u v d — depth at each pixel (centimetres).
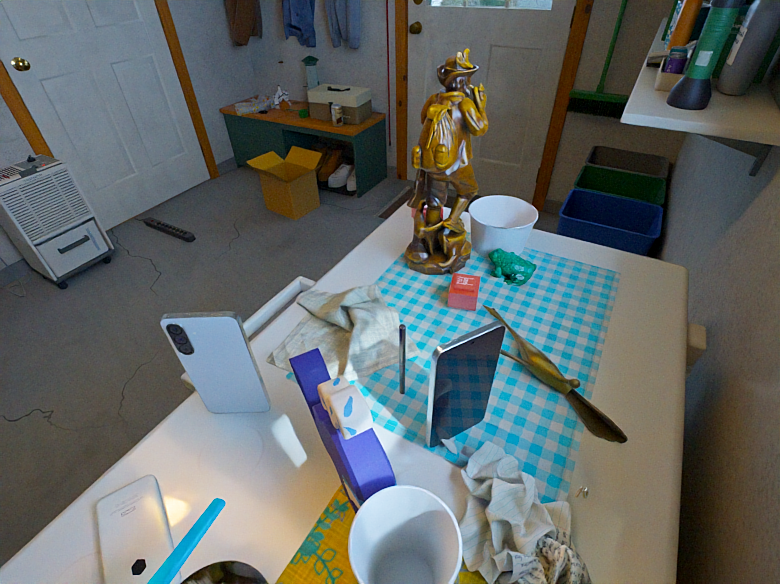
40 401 154.1
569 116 215.6
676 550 37.0
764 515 40.5
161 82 250.3
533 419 47.4
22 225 182.1
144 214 265.6
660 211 159.5
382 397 50.3
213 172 301.9
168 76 251.9
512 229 65.8
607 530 38.1
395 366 54.0
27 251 194.5
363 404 32.1
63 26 198.9
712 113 71.8
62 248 197.1
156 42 239.1
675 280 66.0
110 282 210.5
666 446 44.3
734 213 83.7
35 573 36.5
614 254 71.9
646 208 165.4
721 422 57.2
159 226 246.3
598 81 199.8
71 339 179.3
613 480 41.7
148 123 251.0
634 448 44.3
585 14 185.8
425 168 56.4
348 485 36.3
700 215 112.0
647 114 71.9
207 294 200.6
